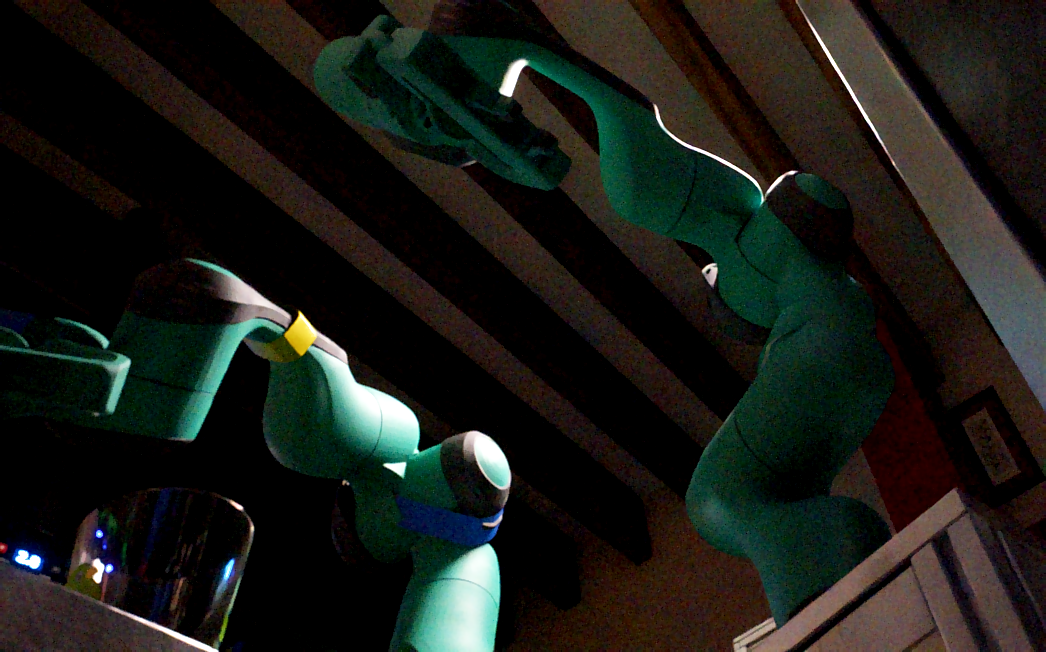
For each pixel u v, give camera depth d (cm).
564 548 370.9
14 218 243.1
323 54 111.6
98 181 263.2
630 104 123.0
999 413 324.7
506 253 302.7
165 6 227.5
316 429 122.0
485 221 294.9
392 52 94.0
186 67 227.7
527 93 275.6
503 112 94.2
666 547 358.2
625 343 333.1
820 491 97.5
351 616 347.4
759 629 193.6
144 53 248.3
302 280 267.7
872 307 121.0
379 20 100.4
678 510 365.5
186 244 277.9
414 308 306.1
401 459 134.7
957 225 63.4
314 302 267.9
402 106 103.3
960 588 52.5
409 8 255.8
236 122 236.9
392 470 133.0
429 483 133.6
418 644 120.2
